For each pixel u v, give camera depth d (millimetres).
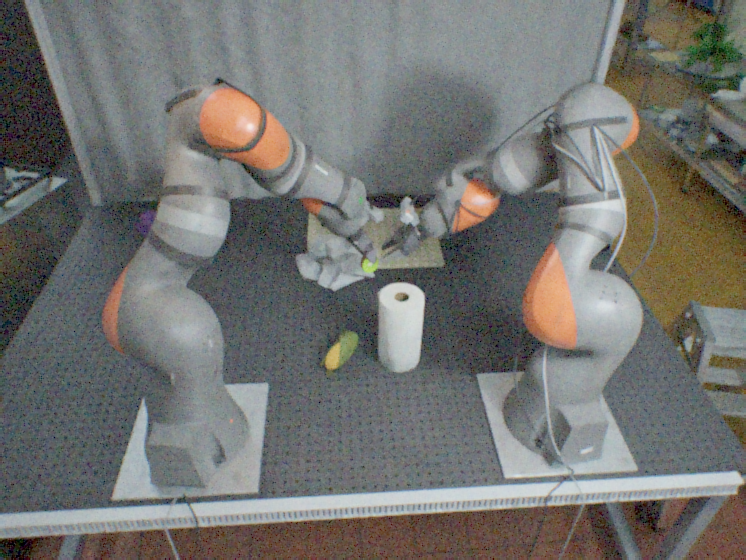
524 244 2057
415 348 1534
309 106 2068
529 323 1200
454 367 1584
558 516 2208
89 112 2041
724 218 3935
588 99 1171
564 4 1923
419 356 1614
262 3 1851
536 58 2023
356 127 2148
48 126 4274
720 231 3806
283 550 2086
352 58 1989
